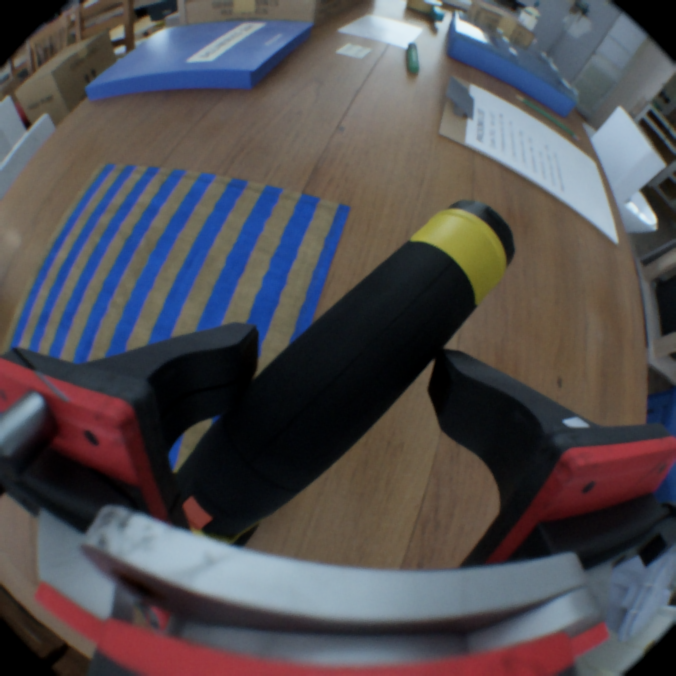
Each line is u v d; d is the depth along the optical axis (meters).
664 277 1.164
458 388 0.089
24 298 0.197
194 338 0.086
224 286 0.227
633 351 0.277
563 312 0.268
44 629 0.415
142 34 0.847
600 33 0.927
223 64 0.271
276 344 0.221
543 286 0.272
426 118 0.319
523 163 0.322
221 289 0.227
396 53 0.378
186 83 0.285
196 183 0.249
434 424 0.222
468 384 0.086
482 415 0.084
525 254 0.279
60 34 0.394
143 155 0.254
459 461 0.217
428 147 0.301
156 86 0.283
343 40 0.374
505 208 0.293
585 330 0.269
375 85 0.329
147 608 0.136
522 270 0.272
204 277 0.227
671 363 1.067
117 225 0.229
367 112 0.306
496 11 0.463
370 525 0.198
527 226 0.291
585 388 0.250
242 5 0.321
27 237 0.212
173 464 0.189
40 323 0.195
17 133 0.312
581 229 0.312
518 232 0.286
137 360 0.066
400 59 0.371
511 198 0.300
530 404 0.071
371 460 0.210
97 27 0.471
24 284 0.201
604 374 0.259
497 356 0.244
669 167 1.418
